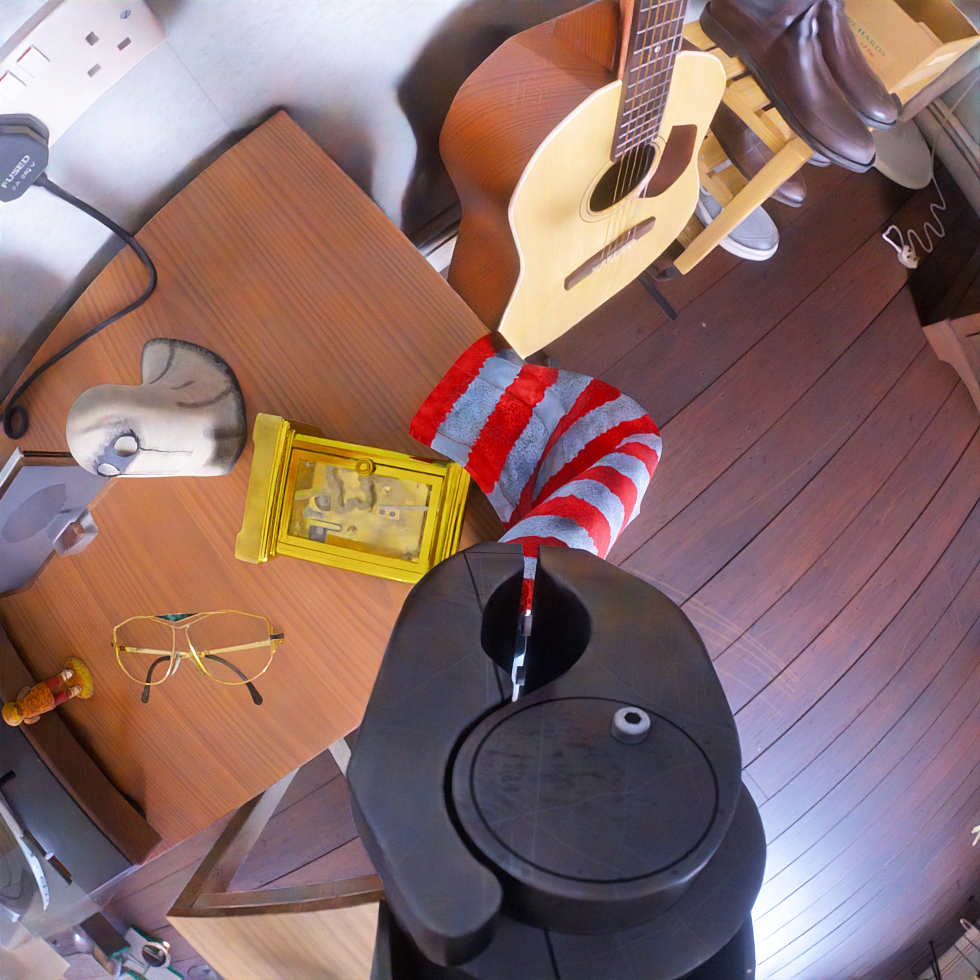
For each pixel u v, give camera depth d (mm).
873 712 989
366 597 340
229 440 305
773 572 972
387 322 335
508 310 586
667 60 306
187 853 979
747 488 966
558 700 88
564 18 302
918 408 967
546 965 52
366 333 335
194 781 343
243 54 273
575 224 500
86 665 339
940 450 971
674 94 372
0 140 140
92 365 332
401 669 93
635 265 749
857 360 961
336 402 336
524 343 725
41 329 348
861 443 967
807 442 965
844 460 968
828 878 1008
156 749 342
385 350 335
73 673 327
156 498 336
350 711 342
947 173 948
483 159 388
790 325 958
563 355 954
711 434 962
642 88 328
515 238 451
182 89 264
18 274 277
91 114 219
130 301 331
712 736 79
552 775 72
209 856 420
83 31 136
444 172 664
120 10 143
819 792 994
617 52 294
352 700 342
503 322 607
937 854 1020
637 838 61
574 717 84
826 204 949
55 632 338
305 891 341
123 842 282
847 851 1005
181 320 332
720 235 757
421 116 507
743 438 963
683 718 84
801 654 979
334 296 334
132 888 984
